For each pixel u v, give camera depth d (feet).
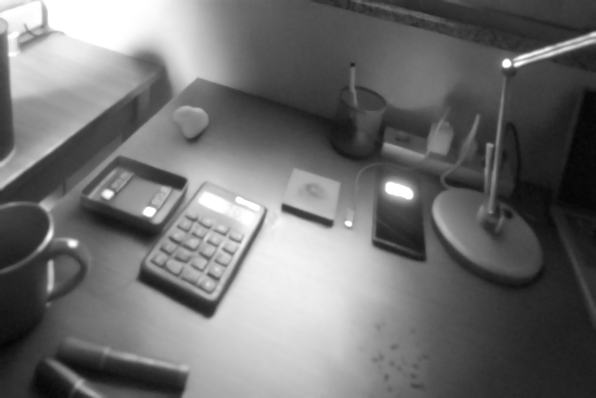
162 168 2.064
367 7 2.398
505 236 1.914
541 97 2.322
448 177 2.317
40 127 2.199
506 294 1.716
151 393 1.230
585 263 1.863
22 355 1.267
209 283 1.512
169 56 3.016
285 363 1.357
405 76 2.525
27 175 1.951
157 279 1.518
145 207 1.819
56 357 1.255
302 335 1.445
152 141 2.234
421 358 1.436
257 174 2.129
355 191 2.107
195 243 1.646
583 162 2.160
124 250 1.633
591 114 2.159
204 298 1.470
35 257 1.245
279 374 1.326
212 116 2.521
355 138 2.525
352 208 1.992
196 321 1.433
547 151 2.393
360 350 1.427
